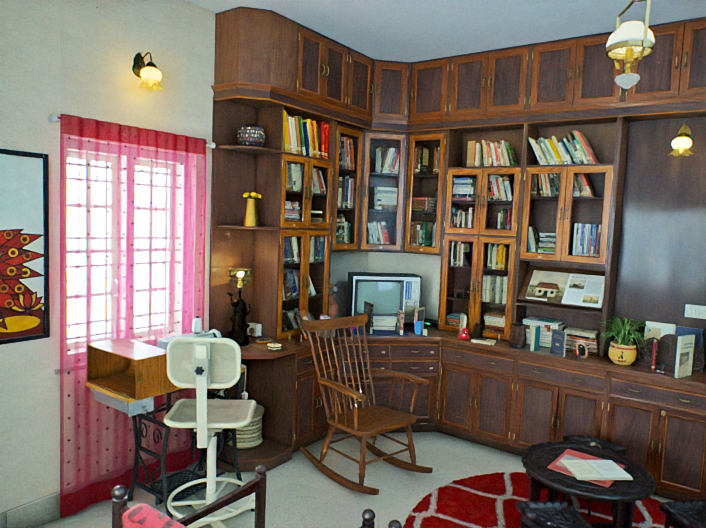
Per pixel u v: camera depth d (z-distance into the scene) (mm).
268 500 3371
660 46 3563
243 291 4097
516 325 4217
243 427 3873
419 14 3571
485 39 4000
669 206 3891
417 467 3736
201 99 3656
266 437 4101
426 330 4445
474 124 4328
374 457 4044
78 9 2953
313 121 4239
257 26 3581
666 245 3913
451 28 3803
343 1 3409
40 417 2967
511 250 4323
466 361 4333
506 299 4366
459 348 4367
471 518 3243
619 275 4103
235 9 3572
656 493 3637
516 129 4512
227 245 3933
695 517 2589
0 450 2816
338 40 4157
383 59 4599
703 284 3792
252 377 4162
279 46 3677
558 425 3903
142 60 3238
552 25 3669
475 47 4190
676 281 3887
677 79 3509
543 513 2562
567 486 2721
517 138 4510
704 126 3747
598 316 4203
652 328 3900
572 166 4031
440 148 4644
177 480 3347
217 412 3002
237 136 3817
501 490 3603
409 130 4674
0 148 2676
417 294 4760
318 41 3994
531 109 4037
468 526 3153
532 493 2876
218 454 3463
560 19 3558
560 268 4349
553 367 3933
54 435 3037
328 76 4134
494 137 4625
